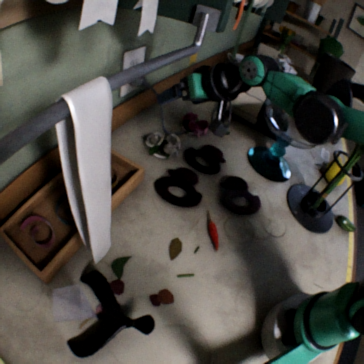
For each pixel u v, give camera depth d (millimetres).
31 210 386
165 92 372
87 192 192
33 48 265
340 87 215
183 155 599
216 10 225
